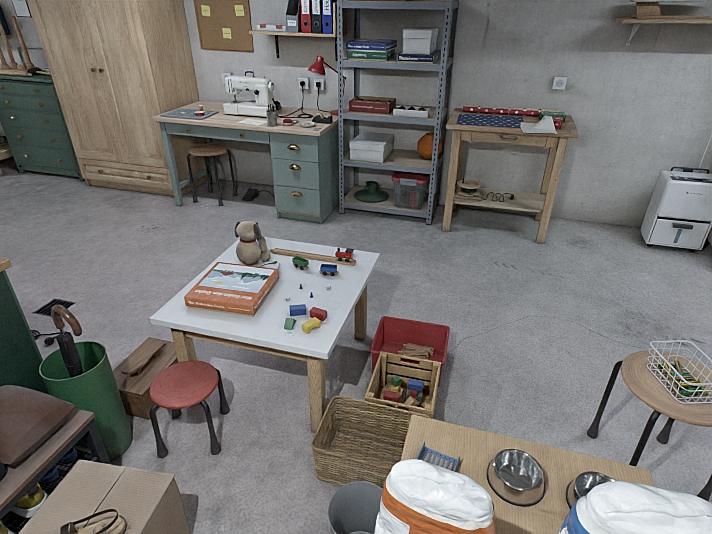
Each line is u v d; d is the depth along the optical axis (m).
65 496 1.444
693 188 3.273
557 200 3.952
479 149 3.929
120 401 1.919
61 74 4.031
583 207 3.921
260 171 4.607
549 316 2.806
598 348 2.561
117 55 3.798
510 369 2.412
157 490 1.458
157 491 1.455
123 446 1.957
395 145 4.110
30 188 4.485
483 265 3.317
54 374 1.830
